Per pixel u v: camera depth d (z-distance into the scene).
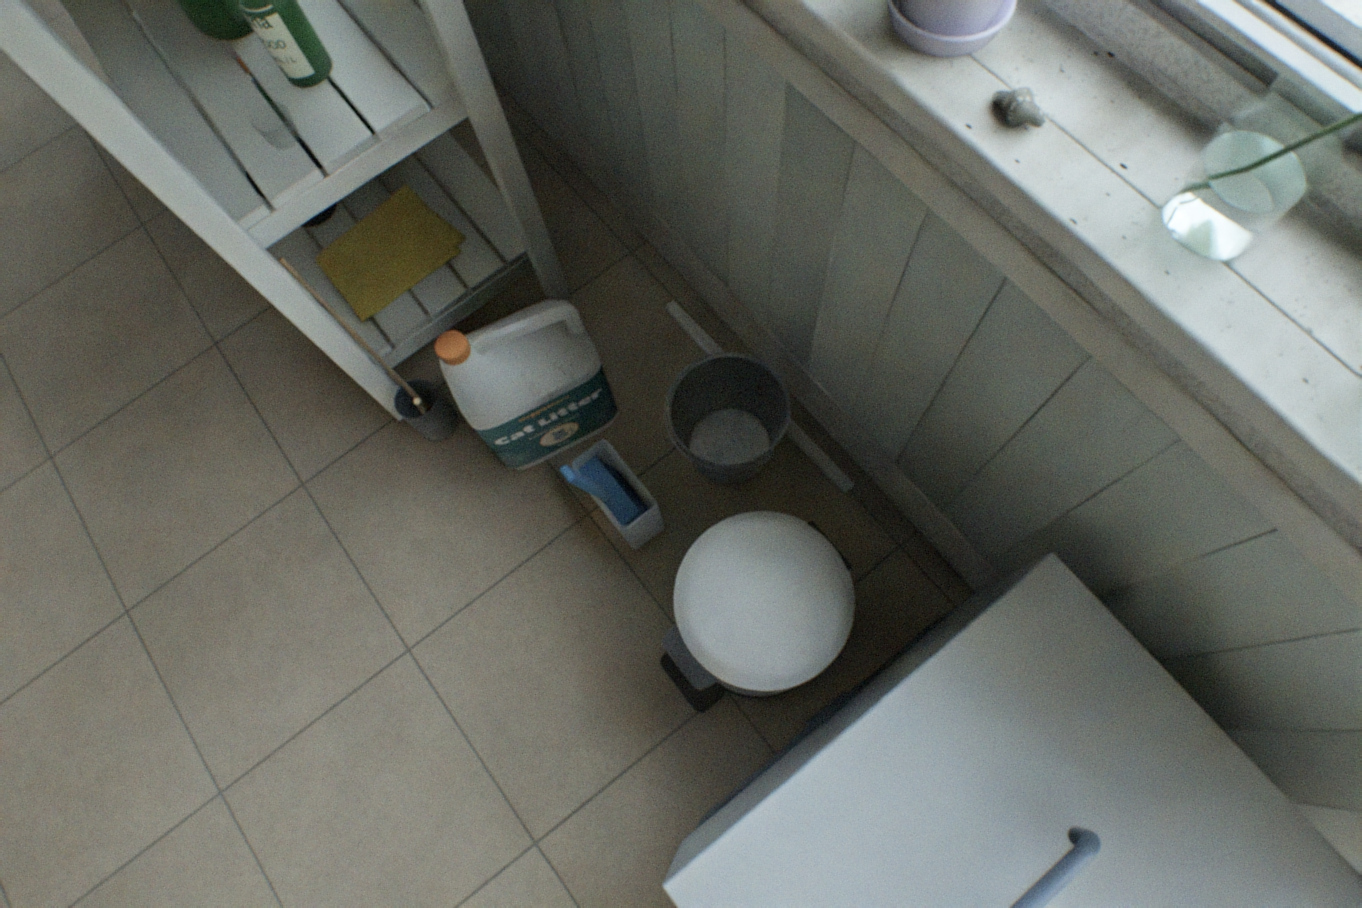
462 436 1.232
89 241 1.406
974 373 0.748
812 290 0.929
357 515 1.201
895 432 0.992
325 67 0.861
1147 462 0.615
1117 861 0.640
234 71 0.887
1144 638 0.792
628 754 1.066
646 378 1.245
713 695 1.042
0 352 1.340
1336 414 0.409
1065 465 0.716
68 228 1.419
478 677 1.111
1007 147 0.477
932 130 0.500
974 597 0.915
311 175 0.832
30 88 1.544
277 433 1.254
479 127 0.893
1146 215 0.455
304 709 1.111
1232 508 0.565
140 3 0.936
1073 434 0.675
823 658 0.823
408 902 1.021
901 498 1.115
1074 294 0.564
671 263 1.303
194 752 1.100
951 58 0.502
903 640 1.092
